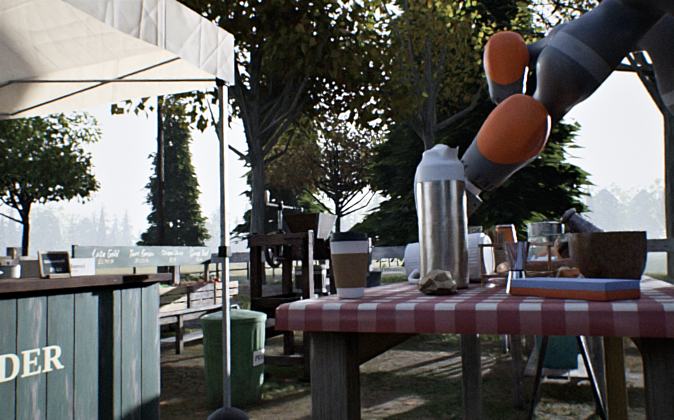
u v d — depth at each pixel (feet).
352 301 2.893
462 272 3.621
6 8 9.649
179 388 14.578
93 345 7.597
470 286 3.891
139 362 8.377
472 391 6.628
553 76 3.780
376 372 15.684
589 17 3.710
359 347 3.237
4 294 6.450
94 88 10.646
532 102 3.814
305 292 15.134
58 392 7.045
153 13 7.799
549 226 17.961
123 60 10.472
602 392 11.140
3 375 6.382
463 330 2.492
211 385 12.571
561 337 12.154
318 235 16.902
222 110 9.419
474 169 3.967
